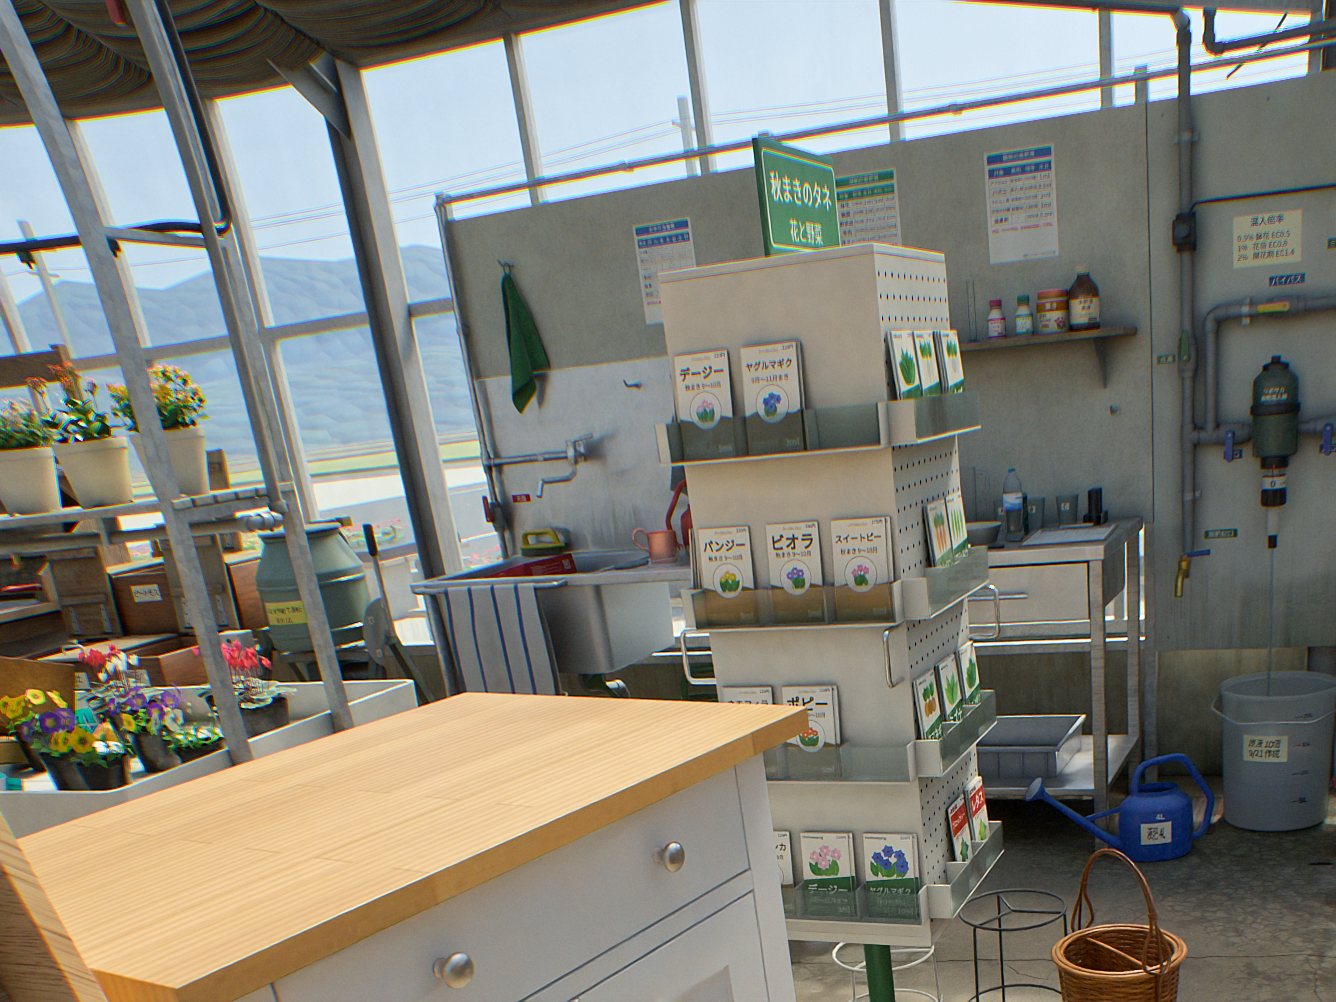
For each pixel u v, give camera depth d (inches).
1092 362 141.90
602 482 167.17
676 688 182.12
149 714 96.91
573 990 46.83
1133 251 136.06
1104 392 142.75
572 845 45.83
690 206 149.14
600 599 150.72
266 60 149.97
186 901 38.58
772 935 57.24
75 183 75.44
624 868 48.32
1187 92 126.83
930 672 72.86
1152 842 135.33
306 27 144.01
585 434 165.25
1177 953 88.42
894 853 74.68
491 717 58.47
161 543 174.95
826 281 63.45
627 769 47.83
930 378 69.42
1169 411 141.28
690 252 151.30
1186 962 113.21
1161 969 86.11
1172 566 147.76
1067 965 88.62
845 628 70.45
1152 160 131.89
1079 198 135.66
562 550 171.77
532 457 167.14
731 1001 55.47
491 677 153.17
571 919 46.26
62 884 41.48
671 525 166.41
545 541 173.36
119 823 47.80
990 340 140.05
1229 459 137.91
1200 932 118.79
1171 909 124.37
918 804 73.27
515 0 138.53
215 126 171.28
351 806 46.66
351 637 170.19
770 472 68.32
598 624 151.59
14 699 104.21
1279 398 132.60
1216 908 123.52
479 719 58.32
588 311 158.28
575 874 46.14
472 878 40.17
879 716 71.88
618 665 155.23
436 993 41.48
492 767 49.98
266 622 180.69
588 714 57.17
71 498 196.33
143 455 85.82
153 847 44.34
